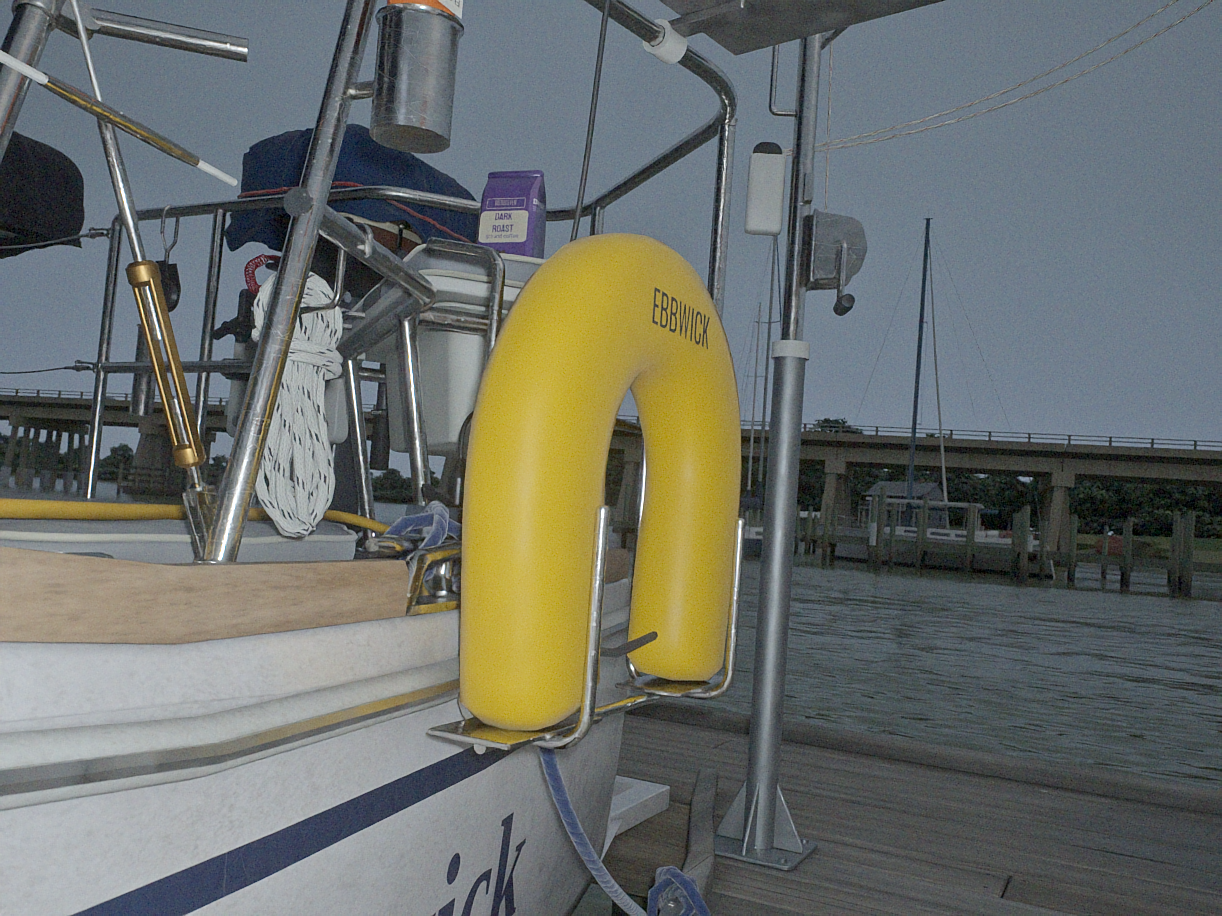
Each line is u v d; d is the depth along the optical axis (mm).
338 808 793
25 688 528
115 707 580
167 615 616
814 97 1993
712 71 1335
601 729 1550
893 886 1780
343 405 2058
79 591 554
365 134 2103
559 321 874
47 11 776
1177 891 1864
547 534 844
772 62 2014
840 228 1942
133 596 590
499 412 851
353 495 2274
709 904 1630
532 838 1243
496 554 841
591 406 885
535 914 1349
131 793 592
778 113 2007
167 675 622
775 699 1919
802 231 1975
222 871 669
